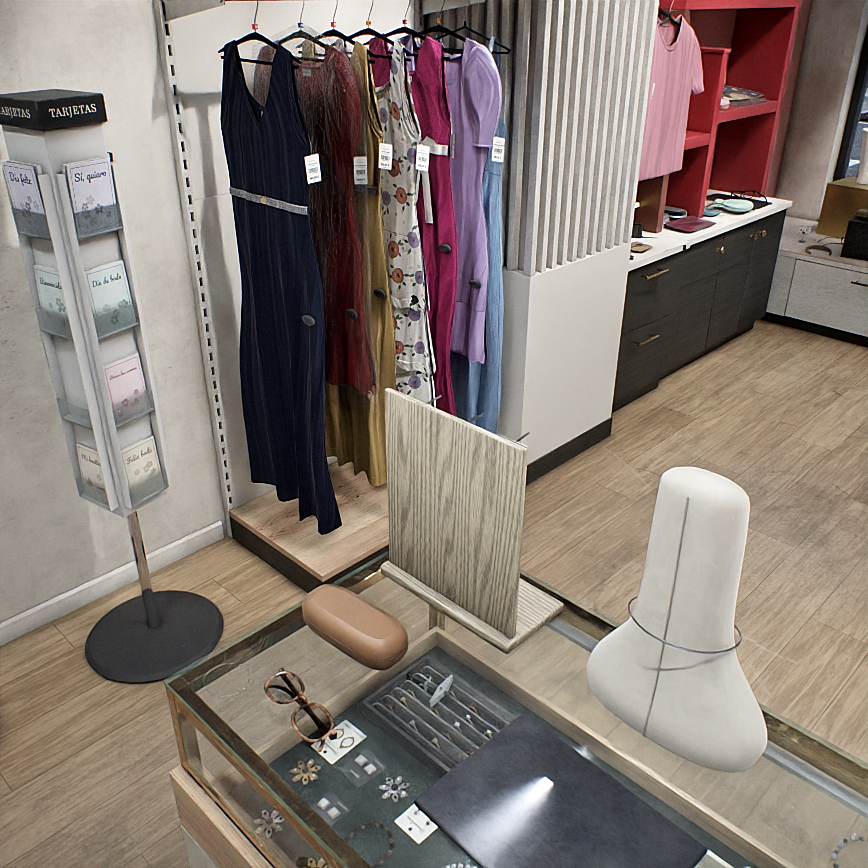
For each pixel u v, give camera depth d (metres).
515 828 0.897
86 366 2.008
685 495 0.861
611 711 1.053
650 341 3.841
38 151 1.789
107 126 2.226
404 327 2.653
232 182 2.409
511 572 1.097
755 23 4.256
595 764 0.973
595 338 3.344
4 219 2.120
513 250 2.912
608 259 3.215
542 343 3.083
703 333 4.277
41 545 2.501
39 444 2.389
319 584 2.666
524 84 2.666
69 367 2.067
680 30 3.245
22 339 2.254
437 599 1.221
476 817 0.909
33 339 2.276
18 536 2.438
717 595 0.897
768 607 2.676
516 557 1.081
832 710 2.295
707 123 3.915
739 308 4.498
